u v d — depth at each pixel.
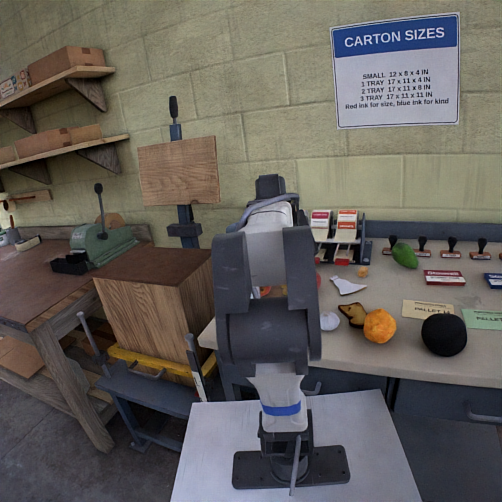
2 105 1.411
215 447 0.567
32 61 1.495
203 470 0.525
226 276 0.279
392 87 0.977
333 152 1.158
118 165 1.557
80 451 1.458
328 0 0.926
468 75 0.869
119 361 1.395
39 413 1.711
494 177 0.966
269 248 0.306
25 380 1.649
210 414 0.642
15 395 1.863
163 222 1.624
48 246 1.887
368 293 0.870
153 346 1.179
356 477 0.473
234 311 0.275
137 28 1.211
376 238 1.206
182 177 1.254
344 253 1.036
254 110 1.199
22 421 1.657
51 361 1.172
